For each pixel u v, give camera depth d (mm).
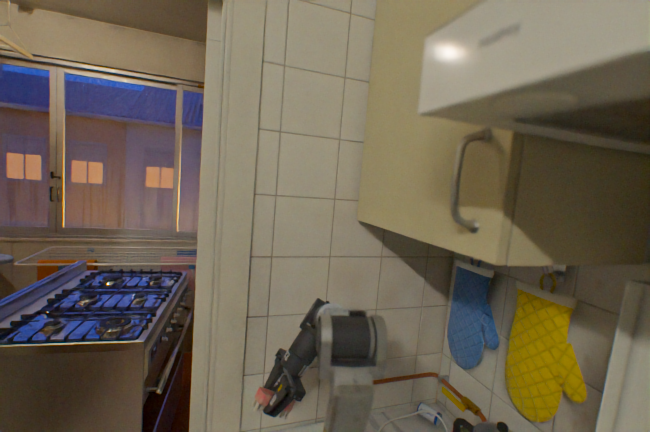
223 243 738
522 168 416
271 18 721
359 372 432
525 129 372
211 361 767
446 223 513
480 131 441
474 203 460
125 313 1444
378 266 884
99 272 1863
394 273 903
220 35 882
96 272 1859
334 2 762
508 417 765
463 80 282
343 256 848
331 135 798
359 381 427
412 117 615
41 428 1153
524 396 677
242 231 749
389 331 920
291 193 782
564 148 436
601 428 512
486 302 791
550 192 437
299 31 744
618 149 471
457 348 862
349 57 789
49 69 2312
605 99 243
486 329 778
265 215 768
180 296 1811
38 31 2201
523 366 681
